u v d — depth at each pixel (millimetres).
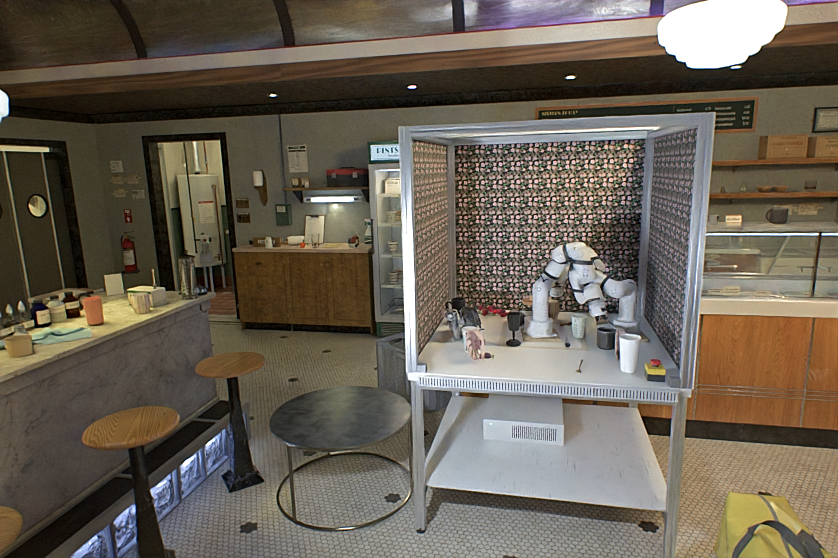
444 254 3197
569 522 2593
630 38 3594
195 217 7513
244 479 2961
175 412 2294
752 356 3168
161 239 6391
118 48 4491
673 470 2214
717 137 4883
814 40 3373
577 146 3077
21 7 4352
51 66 4595
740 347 3172
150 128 6112
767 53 3661
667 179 2618
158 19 4276
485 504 2748
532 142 3090
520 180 3184
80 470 2456
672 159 2523
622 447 2806
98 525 2289
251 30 4197
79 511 2358
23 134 5415
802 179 4803
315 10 4016
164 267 6451
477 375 2324
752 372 3186
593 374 2300
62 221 5932
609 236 3137
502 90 5063
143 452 2225
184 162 7843
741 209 4958
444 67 3891
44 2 4276
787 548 1981
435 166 2885
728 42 2142
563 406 3299
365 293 5481
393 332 5385
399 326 5354
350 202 5769
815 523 2538
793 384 3149
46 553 2099
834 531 2480
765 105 4751
